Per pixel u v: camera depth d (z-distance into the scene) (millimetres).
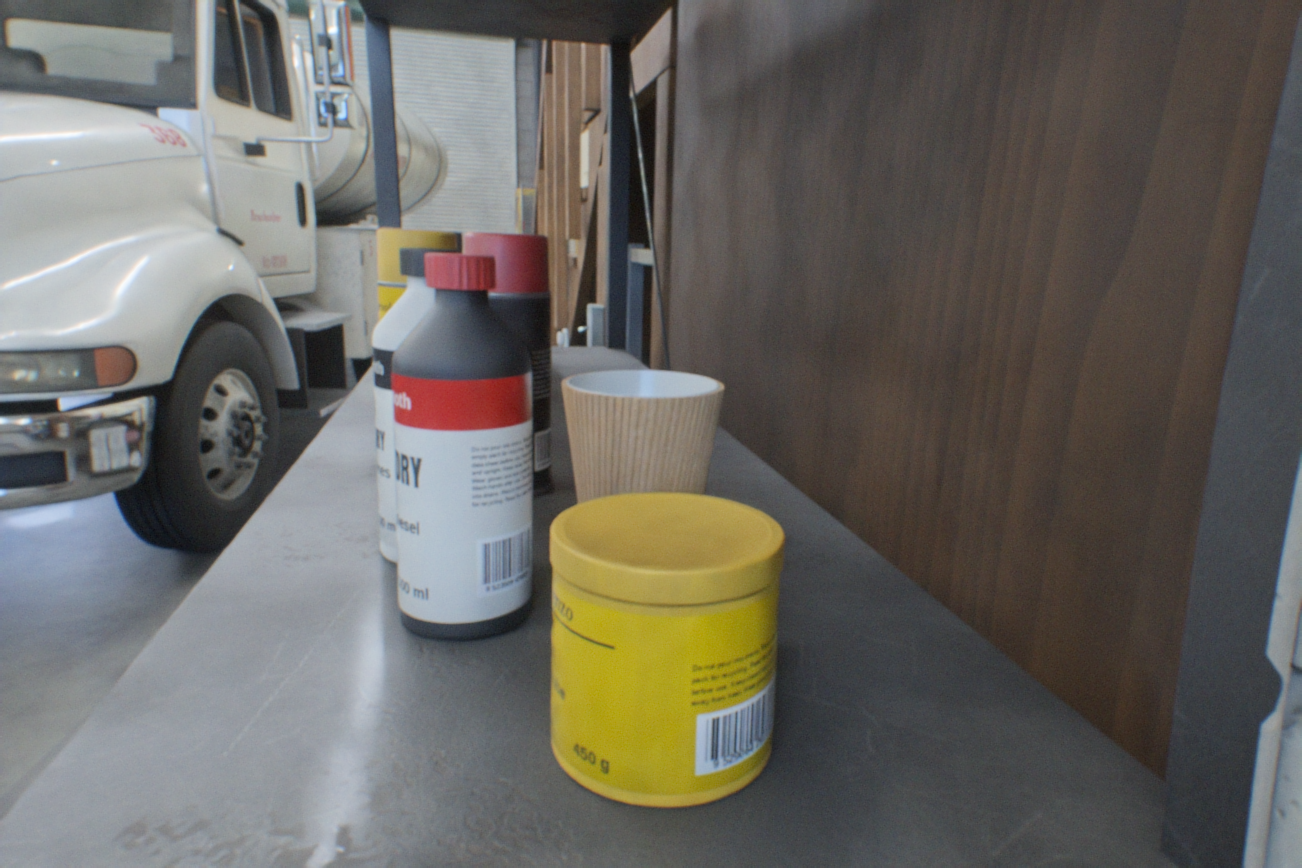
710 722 306
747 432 1034
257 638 431
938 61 606
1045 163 495
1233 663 273
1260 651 265
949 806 319
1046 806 323
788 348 893
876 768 339
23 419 2927
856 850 295
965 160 572
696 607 296
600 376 576
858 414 731
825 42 796
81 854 291
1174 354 409
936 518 611
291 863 285
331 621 449
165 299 3434
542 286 640
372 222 8236
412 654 416
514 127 11365
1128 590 439
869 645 438
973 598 569
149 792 319
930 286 614
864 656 426
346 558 533
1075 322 471
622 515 350
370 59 1371
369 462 749
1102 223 452
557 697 329
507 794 317
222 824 303
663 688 300
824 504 806
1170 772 299
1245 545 268
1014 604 527
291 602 471
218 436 3828
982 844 301
